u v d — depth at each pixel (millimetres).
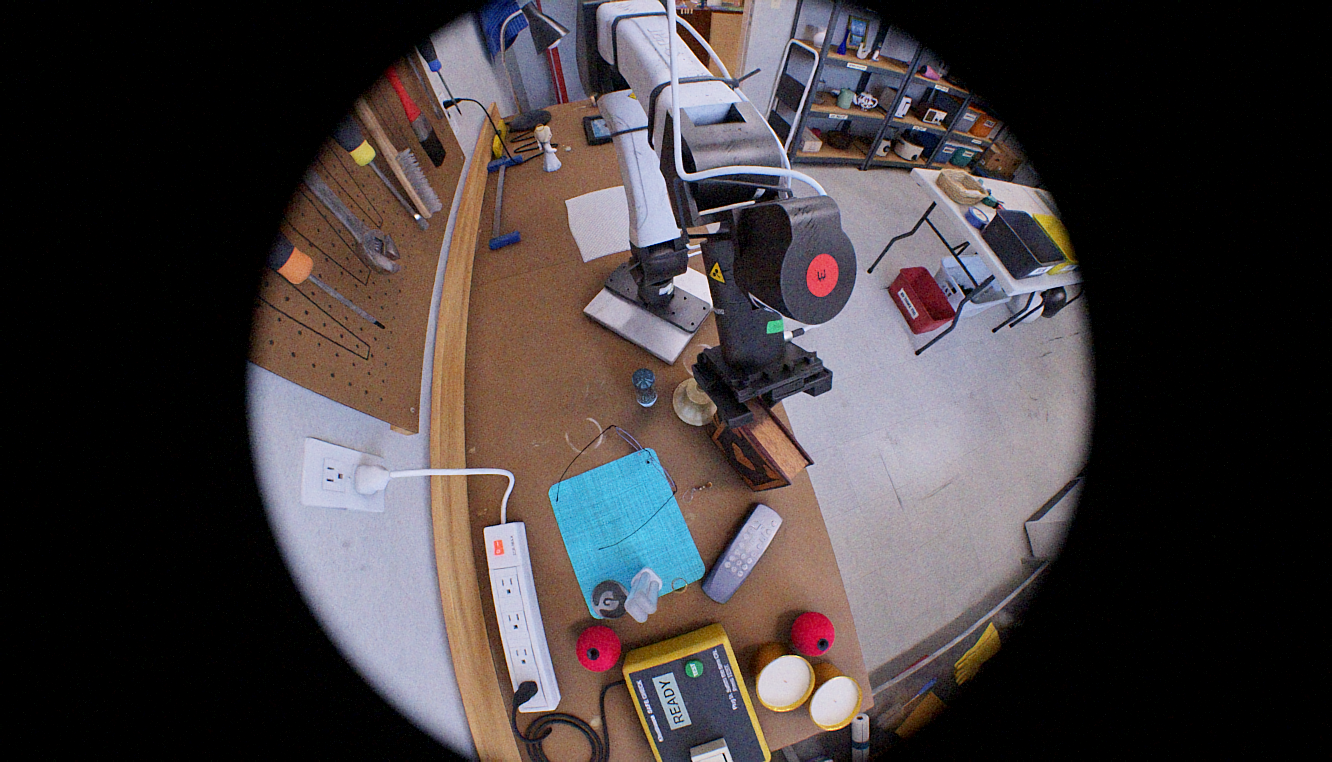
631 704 335
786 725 319
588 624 379
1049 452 1343
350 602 209
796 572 409
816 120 2229
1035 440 1377
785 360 249
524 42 1318
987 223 952
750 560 397
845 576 1158
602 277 605
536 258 627
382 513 296
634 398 509
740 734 275
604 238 648
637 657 331
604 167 762
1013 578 1085
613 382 519
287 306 194
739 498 451
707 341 551
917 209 2143
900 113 1821
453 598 327
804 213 141
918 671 825
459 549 378
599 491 450
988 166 2267
